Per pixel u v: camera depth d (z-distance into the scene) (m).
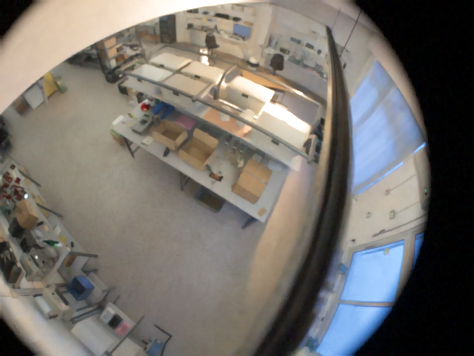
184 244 2.706
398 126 1.369
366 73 2.855
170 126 2.400
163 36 5.907
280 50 4.262
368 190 1.885
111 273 2.421
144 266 2.515
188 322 2.127
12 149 3.557
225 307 2.245
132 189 3.120
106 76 4.573
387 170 1.493
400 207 1.097
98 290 1.847
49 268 1.599
